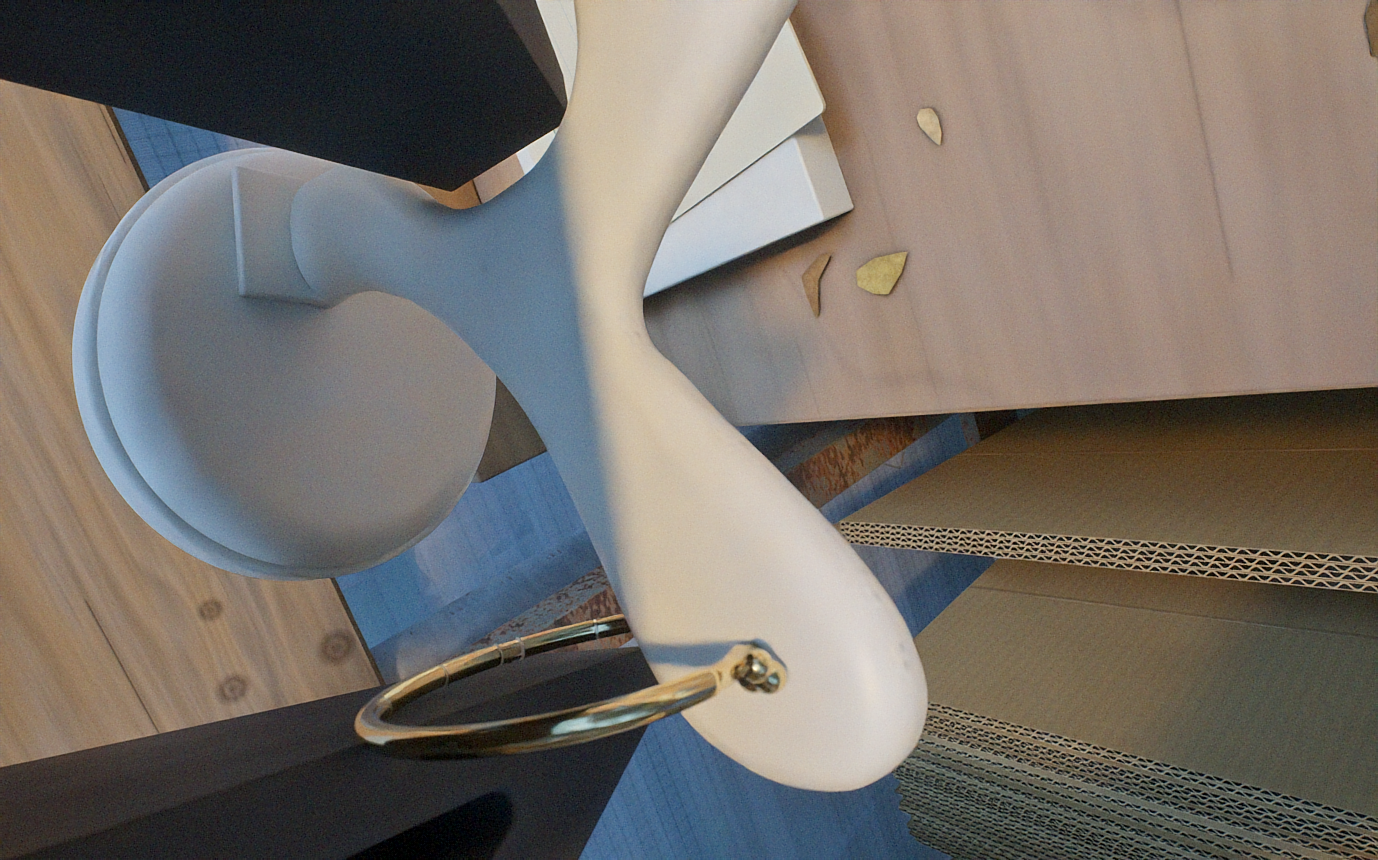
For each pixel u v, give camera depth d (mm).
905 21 224
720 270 316
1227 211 187
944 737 504
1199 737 405
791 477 518
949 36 217
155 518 83
